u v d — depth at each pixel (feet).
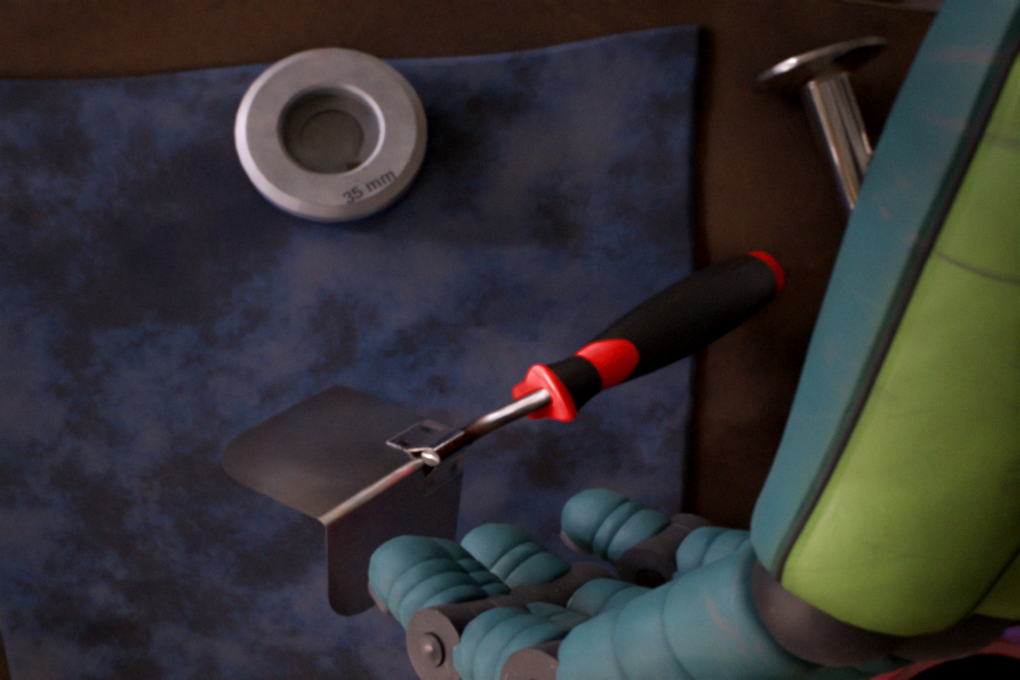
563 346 1.273
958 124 0.172
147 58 1.151
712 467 1.334
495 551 0.560
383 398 1.295
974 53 0.165
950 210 0.180
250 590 1.381
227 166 1.194
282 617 1.395
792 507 0.242
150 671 1.418
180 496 1.336
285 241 1.227
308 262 1.236
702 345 1.166
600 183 1.206
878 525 0.225
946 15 0.172
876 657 0.264
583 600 0.526
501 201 1.213
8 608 1.382
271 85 1.088
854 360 0.213
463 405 1.298
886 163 0.193
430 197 1.211
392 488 1.132
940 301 0.190
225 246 1.228
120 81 1.153
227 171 1.197
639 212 1.215
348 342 1.271
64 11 1.128
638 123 1.180
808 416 0.233
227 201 1.209
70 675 1.418
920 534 0.221
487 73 1.157
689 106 1.171
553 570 0.550
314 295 1.250
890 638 0.256
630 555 0.564
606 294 1.250
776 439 1.322
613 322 1.143
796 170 1.204
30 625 1.391
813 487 0.234
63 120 1.168
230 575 1.373
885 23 1.138
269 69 1.092
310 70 1.083
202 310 1.254
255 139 1.108
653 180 1.202
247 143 1.109
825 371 0.223
